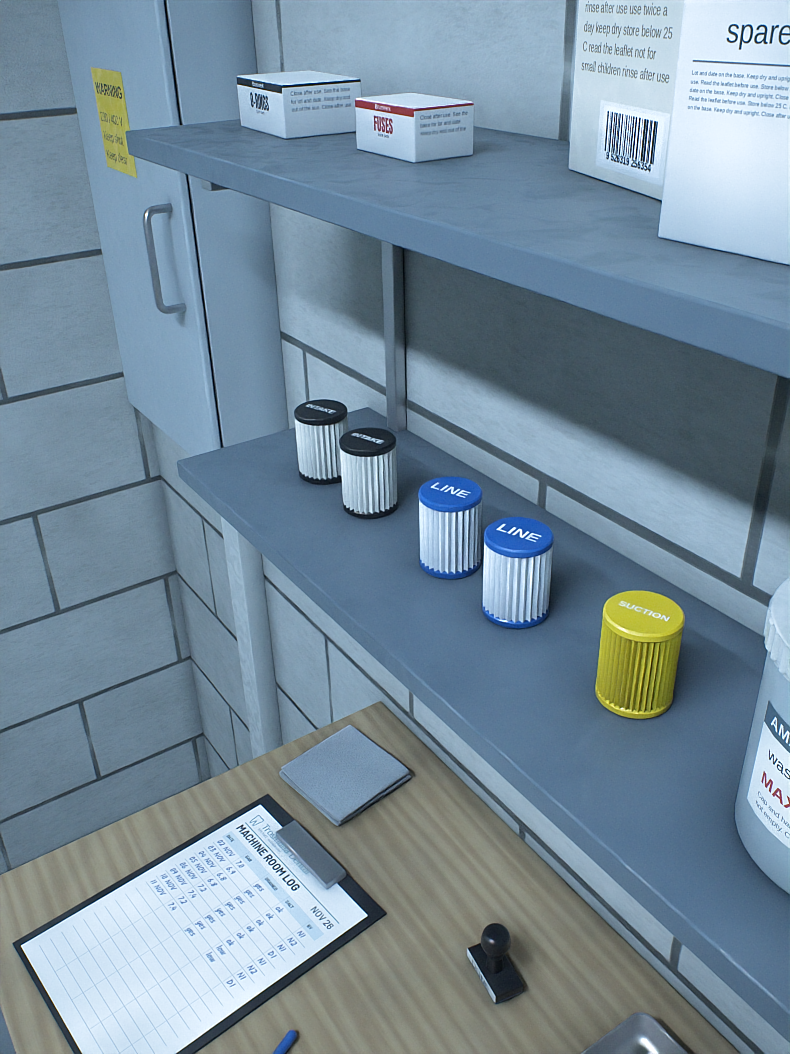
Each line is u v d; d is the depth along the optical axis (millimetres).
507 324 853
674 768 596
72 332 1683
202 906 1036
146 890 1056
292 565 814
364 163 661
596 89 572
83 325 1689
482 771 1144
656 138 523
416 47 843
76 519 1833
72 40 1241
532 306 818
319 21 957
